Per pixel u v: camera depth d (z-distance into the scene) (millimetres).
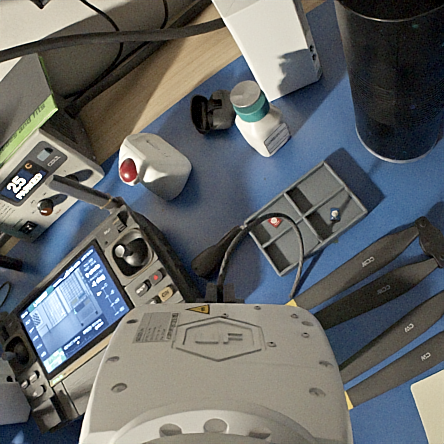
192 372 125
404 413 309
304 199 382
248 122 362
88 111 598
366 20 180
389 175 339
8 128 474
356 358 338
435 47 179
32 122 447
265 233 401
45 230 608
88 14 480
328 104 380
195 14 495
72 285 462
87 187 377
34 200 536
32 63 475
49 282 478
